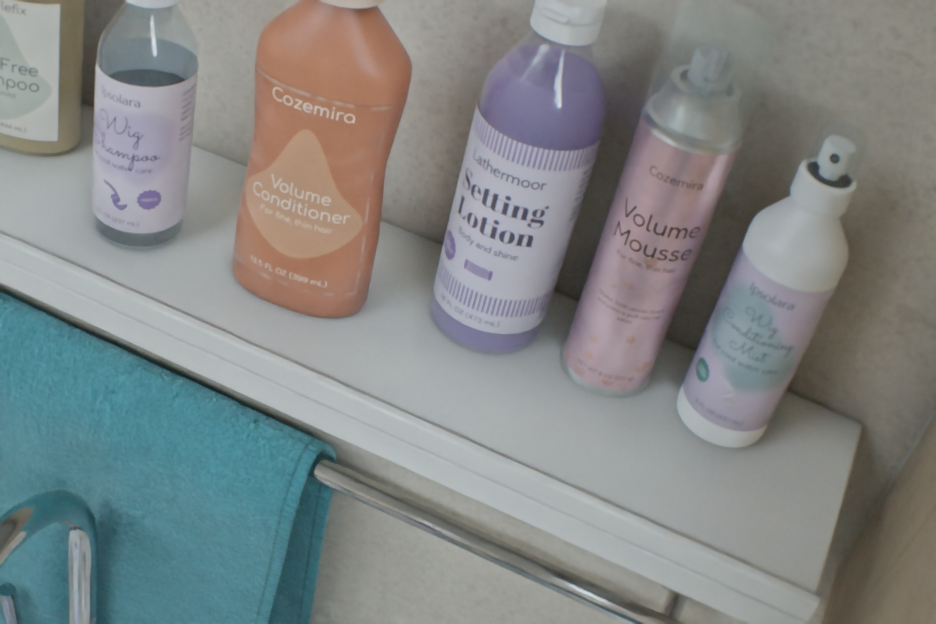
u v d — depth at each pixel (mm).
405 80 604
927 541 541
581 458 641
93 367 879
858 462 702
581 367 674
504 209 626
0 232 701
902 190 600
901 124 581
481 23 664
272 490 845
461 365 682
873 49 567
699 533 611
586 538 614
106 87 657
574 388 678
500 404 663
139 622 1022
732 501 629
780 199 637
